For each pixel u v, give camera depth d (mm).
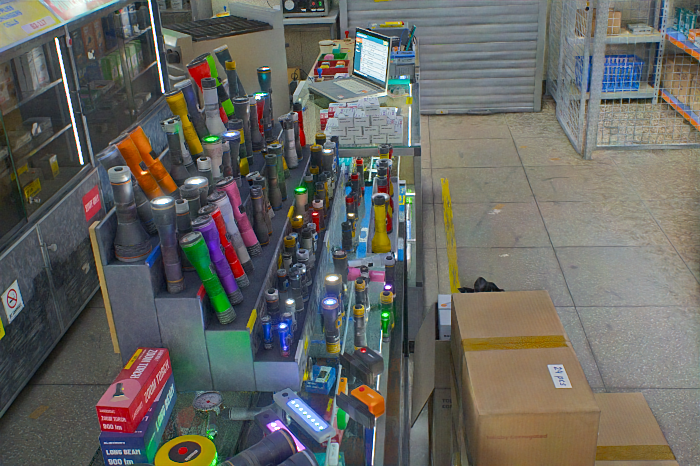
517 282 3639
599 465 1672
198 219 1376
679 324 3244
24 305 2956
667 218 4207
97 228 1269
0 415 2776
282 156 1971
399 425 1296
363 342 1483
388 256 1643
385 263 1639
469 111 6170
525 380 1471
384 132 2783
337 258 1629
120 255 1306
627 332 3208
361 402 1292
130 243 1296
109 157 1338
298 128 2094
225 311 1341
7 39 2928
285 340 1351
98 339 3358
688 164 4934
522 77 6061
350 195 1968
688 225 4114
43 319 3104
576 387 1445
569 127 5747
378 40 3283
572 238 4039
